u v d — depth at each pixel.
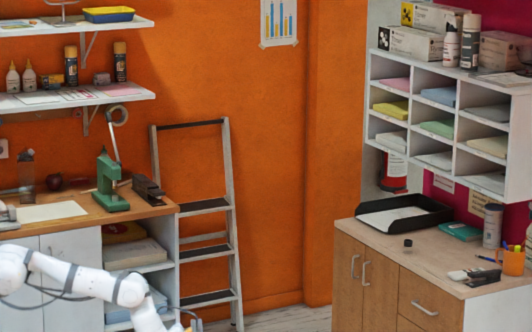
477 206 4.394
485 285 3.849
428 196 4.698
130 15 4.649
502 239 4.278
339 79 5.515
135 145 5.158
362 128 5.664
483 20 4.220
